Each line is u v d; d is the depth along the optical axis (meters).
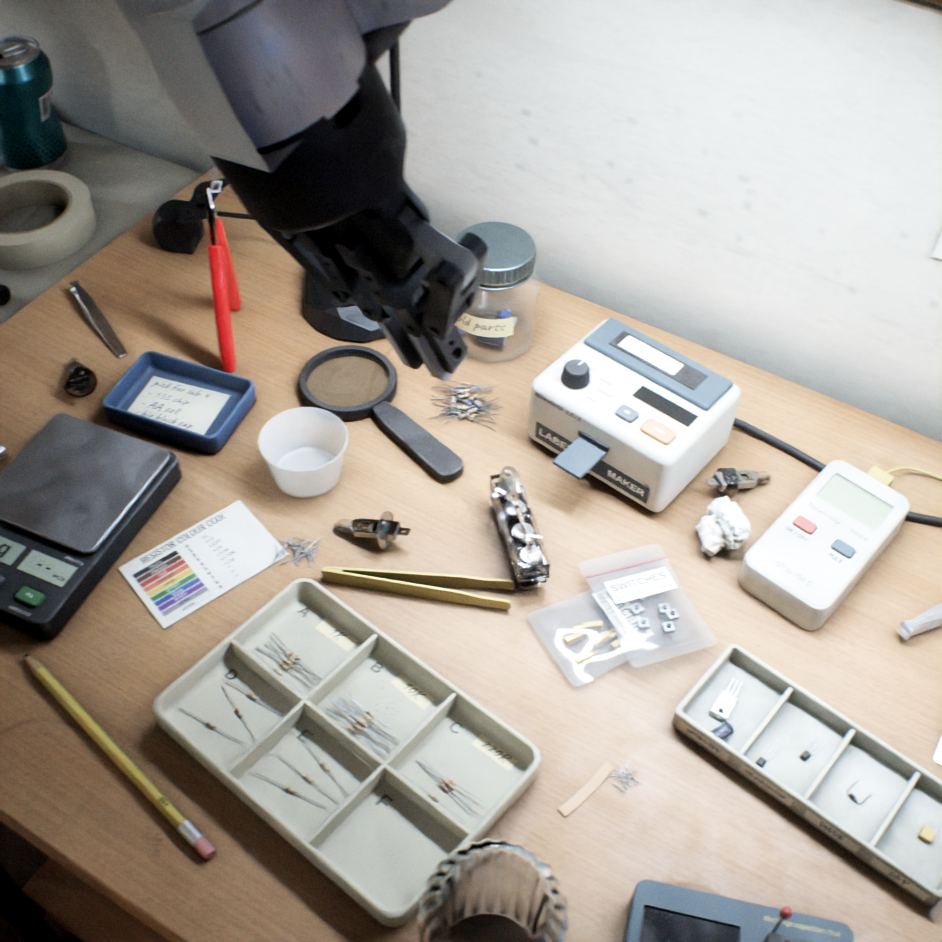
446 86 0.838
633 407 0.716
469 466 0.758
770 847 0.583
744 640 0.670
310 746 0.612
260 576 0.692
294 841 0.565
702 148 0.758
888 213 0.716
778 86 0.699
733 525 0.694
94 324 0.843
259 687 0.636
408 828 0.582
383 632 0.668
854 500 0.716
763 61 0.694
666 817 0.593
